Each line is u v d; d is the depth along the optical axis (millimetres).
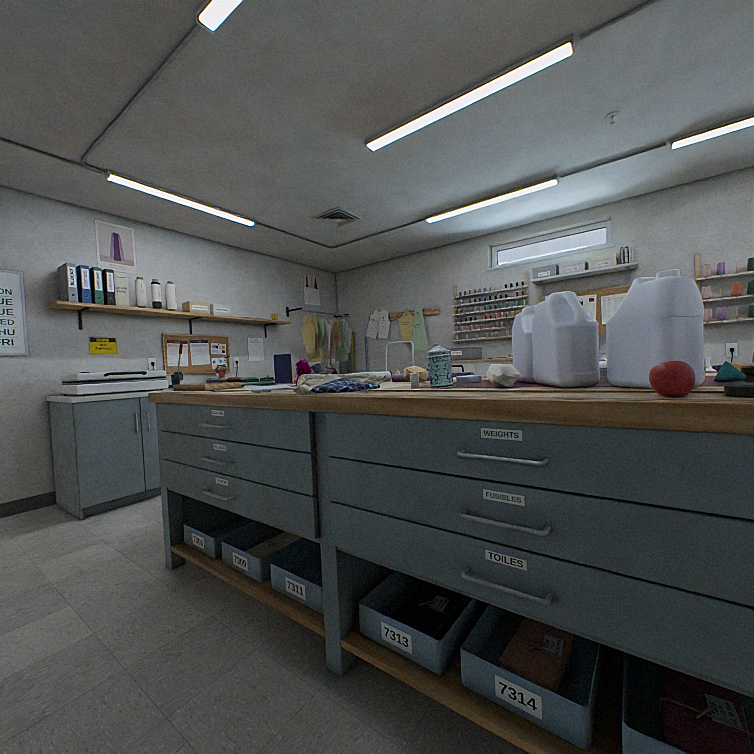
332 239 4126
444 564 894
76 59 1653
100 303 2952
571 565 725
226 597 1588
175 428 1692
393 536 981
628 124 2303
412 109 2078
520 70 1779
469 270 4332
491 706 901
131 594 1642
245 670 1196
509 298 4003
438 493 894
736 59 1826
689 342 788
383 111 2083
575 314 952
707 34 1674
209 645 1313
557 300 1020
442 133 2308
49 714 1070
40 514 2678
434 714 1017
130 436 2770
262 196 3032
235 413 1395
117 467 2698
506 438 788
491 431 807
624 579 673
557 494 734
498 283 4138
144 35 1552
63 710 1081
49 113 1980
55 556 2029
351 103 2008
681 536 621
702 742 752
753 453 564
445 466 879
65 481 2695
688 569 618
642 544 654
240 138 2266
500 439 796
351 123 2173
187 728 1009
